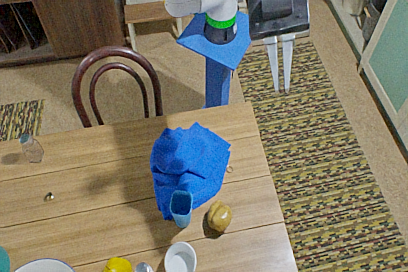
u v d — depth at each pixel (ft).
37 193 3.412
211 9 4.133
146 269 2.673
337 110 7.152
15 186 3.452
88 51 7.600
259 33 2.149
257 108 7.175
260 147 3.709
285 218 5.884
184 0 3.886
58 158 3.627
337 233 5.755
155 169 3.451
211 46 4.496
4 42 7.379
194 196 3.320
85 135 3.784
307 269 5.440
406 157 6.571
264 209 3.327
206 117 3.926
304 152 6.598
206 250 3.113
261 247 3.132
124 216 3.284
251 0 2.208
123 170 3.551
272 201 3.373
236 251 3.110
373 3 7.673
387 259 5.535
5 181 3.482
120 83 7.552
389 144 6.726
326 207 5.999
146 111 4.461
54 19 6.885
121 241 3.157
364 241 5.687
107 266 2.711
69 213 3.302
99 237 3.177
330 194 6.132
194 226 3.232
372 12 7.320
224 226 3.064
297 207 5.994
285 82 2.081
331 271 5.428
